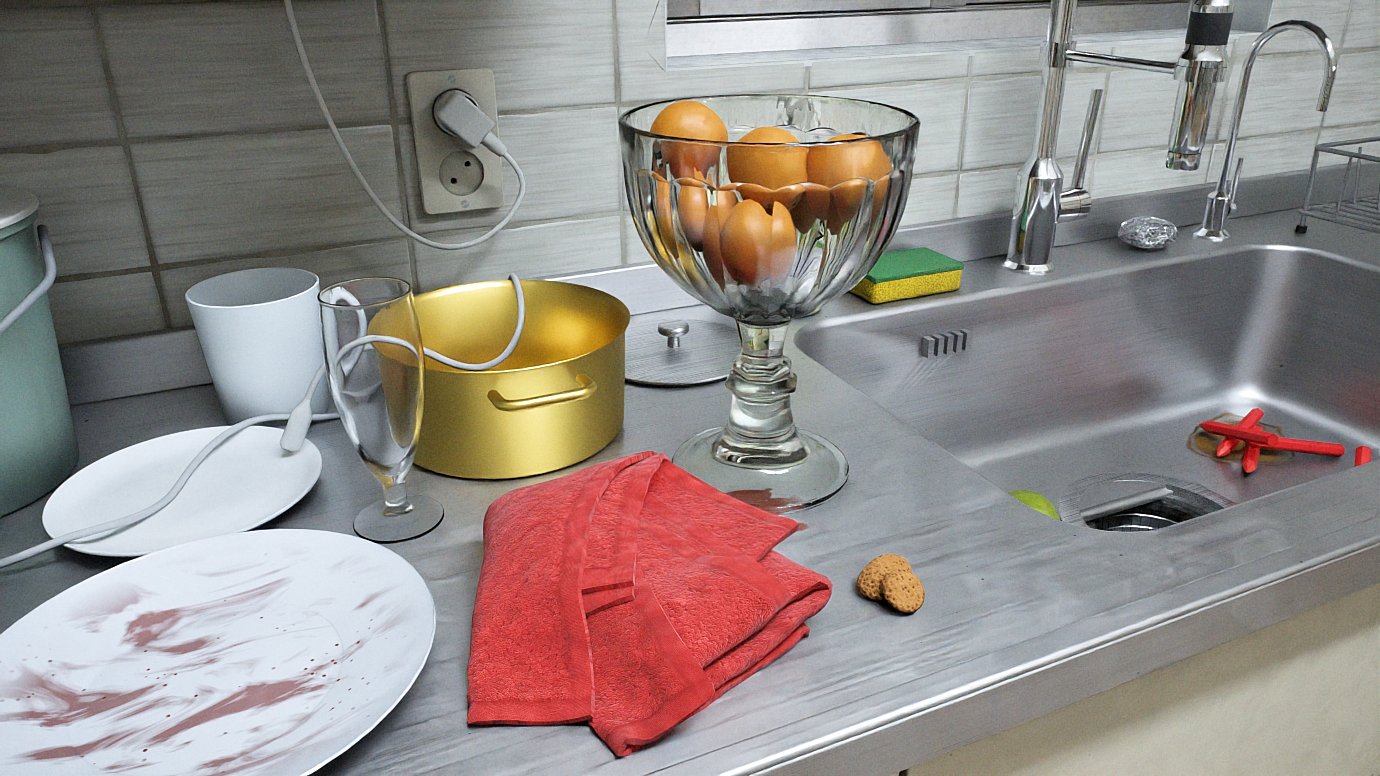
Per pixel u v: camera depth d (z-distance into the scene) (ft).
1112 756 2.060
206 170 2.561
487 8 2.703
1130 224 3.815
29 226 2.076
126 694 1.575
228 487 2.147
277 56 2.532
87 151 2.437
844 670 1.644
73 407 2.585
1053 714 1.908
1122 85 3.764
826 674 1.636
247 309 2.276
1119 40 3.696
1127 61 3.059
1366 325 3.684
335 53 2.586
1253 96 4.085
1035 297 3.483
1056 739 1.945
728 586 1.621
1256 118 4.141
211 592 1.796
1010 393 3.599
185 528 2.001
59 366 2.210
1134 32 4.005
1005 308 3.441
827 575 1.889
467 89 2.731
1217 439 3.788
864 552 1.959
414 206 2.818
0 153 2.367
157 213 2.551
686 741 1.501
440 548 1.979
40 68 2.334
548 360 2.697
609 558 1.646
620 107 2.968
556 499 1.766
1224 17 2.742
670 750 1.485
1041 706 1.693
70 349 2.536
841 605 1.804
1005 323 3.466
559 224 3.023
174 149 2.513
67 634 1.663
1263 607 1.884
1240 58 3.974
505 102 2.817
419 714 1.556
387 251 2.833
